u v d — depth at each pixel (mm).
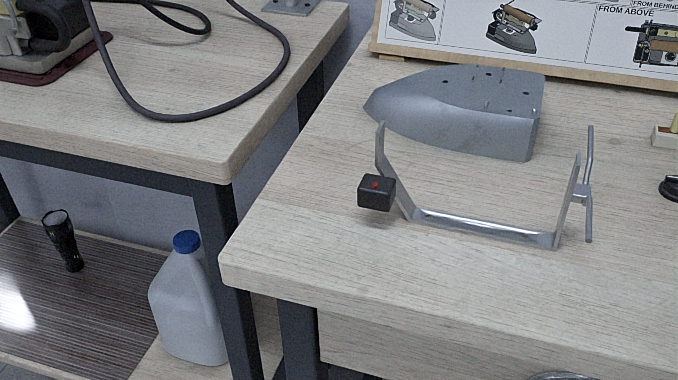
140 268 1318
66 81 725
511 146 578
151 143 621
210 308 1009
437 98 594
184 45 794
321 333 565
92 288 1276
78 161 727
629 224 515
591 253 489
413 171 577
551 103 666
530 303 451
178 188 699
